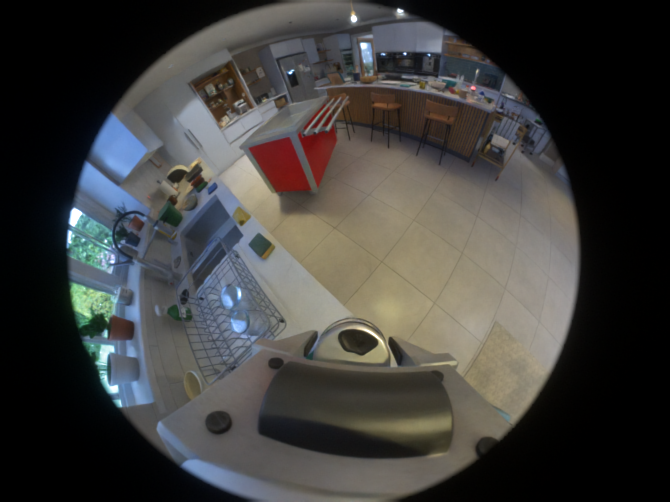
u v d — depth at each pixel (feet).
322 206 5.897
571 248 2.072
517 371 1.854
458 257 3.847
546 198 3.233
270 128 4.913
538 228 3.066
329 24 5.239
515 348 2.169
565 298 1.770
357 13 3.550
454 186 4.888
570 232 2.235
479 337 2.771
